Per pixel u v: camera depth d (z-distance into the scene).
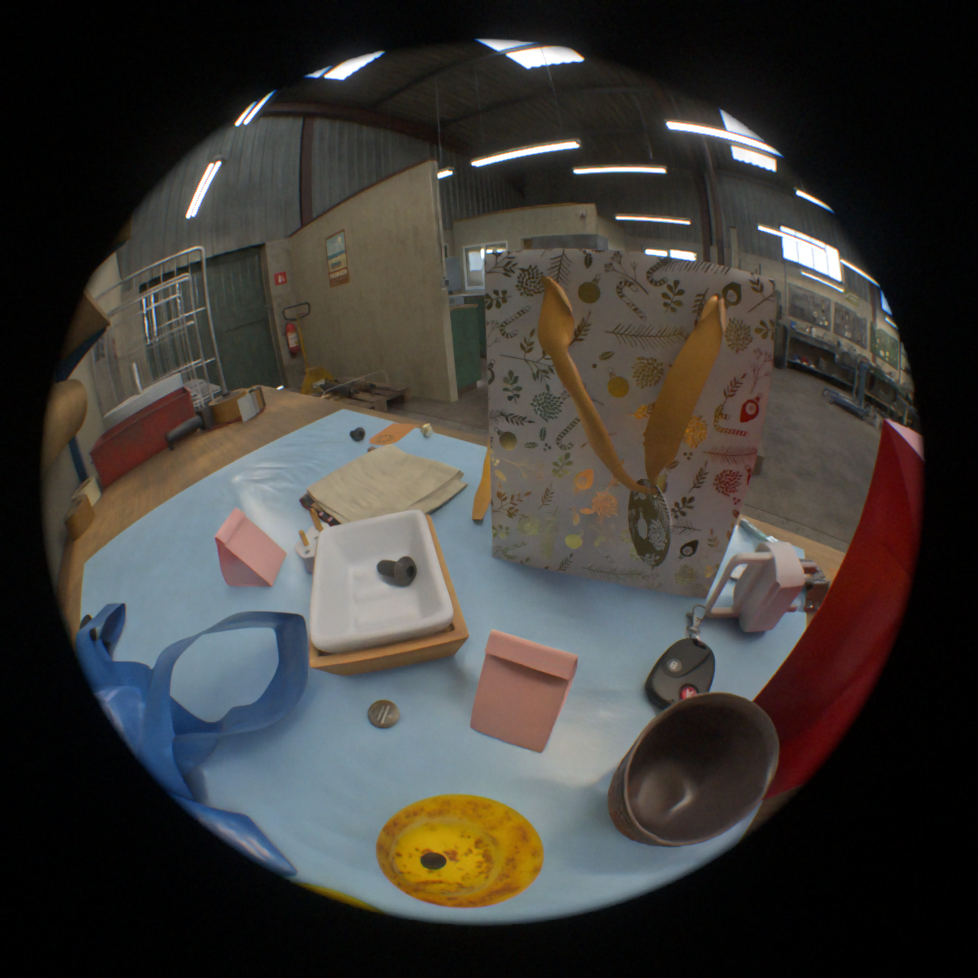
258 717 0.151
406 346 3.413
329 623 0.193
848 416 2.999
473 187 6.145
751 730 0.092
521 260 0.184
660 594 0.241
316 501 0.360
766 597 0.170
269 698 0.176
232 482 0.446
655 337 0.174
